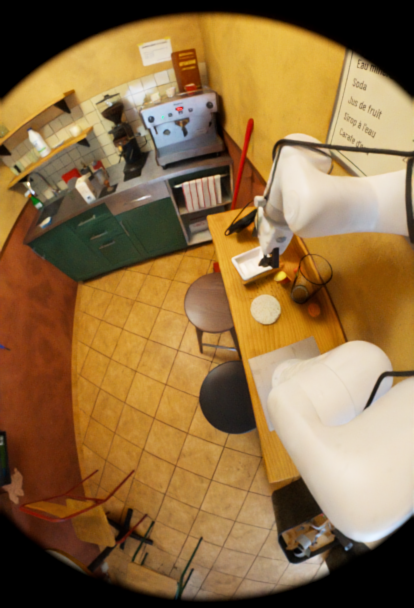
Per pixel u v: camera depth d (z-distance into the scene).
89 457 1.275
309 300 0.535
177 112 0.784
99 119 0.944
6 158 0.861
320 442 0.109
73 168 1.227
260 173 0.719
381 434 0.084
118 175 1.216
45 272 1.437
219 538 0.902
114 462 1.247
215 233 0.682
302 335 0.501
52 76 0.539
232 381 0.746
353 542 0.614
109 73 0.672
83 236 1.376
